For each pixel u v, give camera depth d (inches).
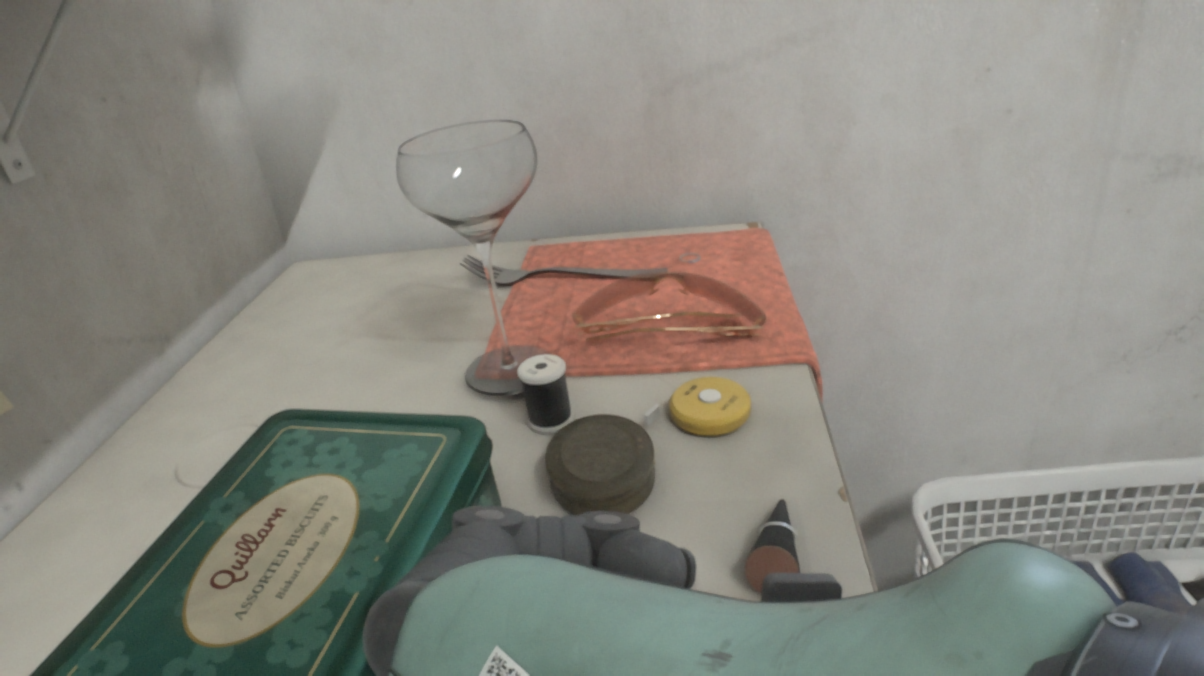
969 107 26.02
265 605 10.72
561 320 23.04
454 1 26.43
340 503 12.83
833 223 29.12
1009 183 27.26
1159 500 34.37
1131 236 27.62
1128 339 29.99
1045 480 31.70
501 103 28.26
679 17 25.83
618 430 16.28
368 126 29.34
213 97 27.47
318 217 31.74
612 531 7.87
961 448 34.05
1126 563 32.02
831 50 25.71
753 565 12.55
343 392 21.12
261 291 29.56
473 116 28.66
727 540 13.92
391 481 13.25
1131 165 26.19
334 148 29.99
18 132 18.38
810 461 15.63
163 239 24.32
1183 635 2.67
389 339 23.84
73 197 20.26
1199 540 35.45
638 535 7.75
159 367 23.74
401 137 29.43
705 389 17.82
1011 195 27.49
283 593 10.92
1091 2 23.54
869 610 3.81
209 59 27.21
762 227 28.26
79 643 10.31
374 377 21.68
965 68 25.33
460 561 6.44
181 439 19.85
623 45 26.60
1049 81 25.09
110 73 21.88
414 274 28.70
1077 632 3.06
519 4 26.24
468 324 24.04
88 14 20.95
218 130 27.78
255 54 28.23
